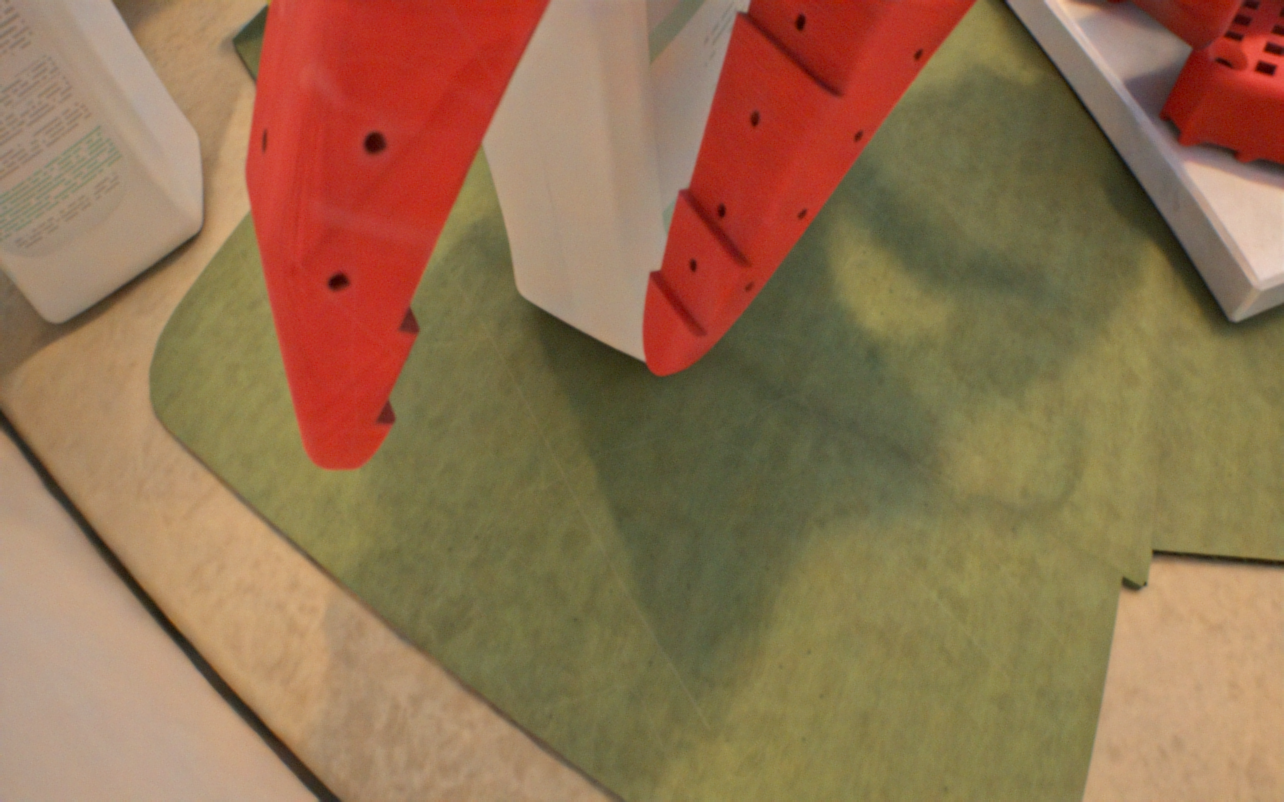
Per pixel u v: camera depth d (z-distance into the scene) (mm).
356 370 54
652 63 89
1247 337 132
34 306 159
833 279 147
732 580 121
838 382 136
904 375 135
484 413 140
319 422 56
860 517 124
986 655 111
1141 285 140
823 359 139
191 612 130
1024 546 118
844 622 116
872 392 134
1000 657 110
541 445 136
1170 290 139
